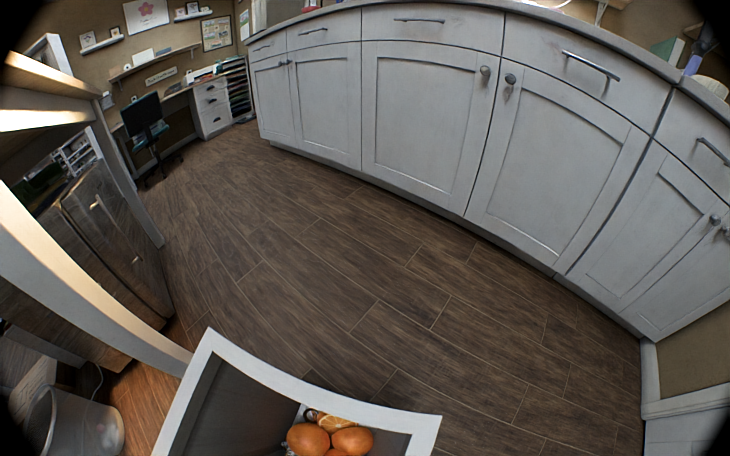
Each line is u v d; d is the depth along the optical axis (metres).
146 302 0.434
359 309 0.677
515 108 0.456
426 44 0.485
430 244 0.865
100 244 0.249
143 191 1.282
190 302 0.635
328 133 1.019
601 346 0.446
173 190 1.213
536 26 0.244
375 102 0.751
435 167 0.782
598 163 0.347
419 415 0.140
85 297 0.104
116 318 0.160
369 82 0.704
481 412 0.418
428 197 0.877
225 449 0.152
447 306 0.679
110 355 0.276
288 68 0.870
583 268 0.525
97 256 0.246
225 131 2.066
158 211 1.039
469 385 0.486
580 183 0.426
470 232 0.912
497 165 0.608
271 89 1.061
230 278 0.731
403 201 1.047
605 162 0.327
